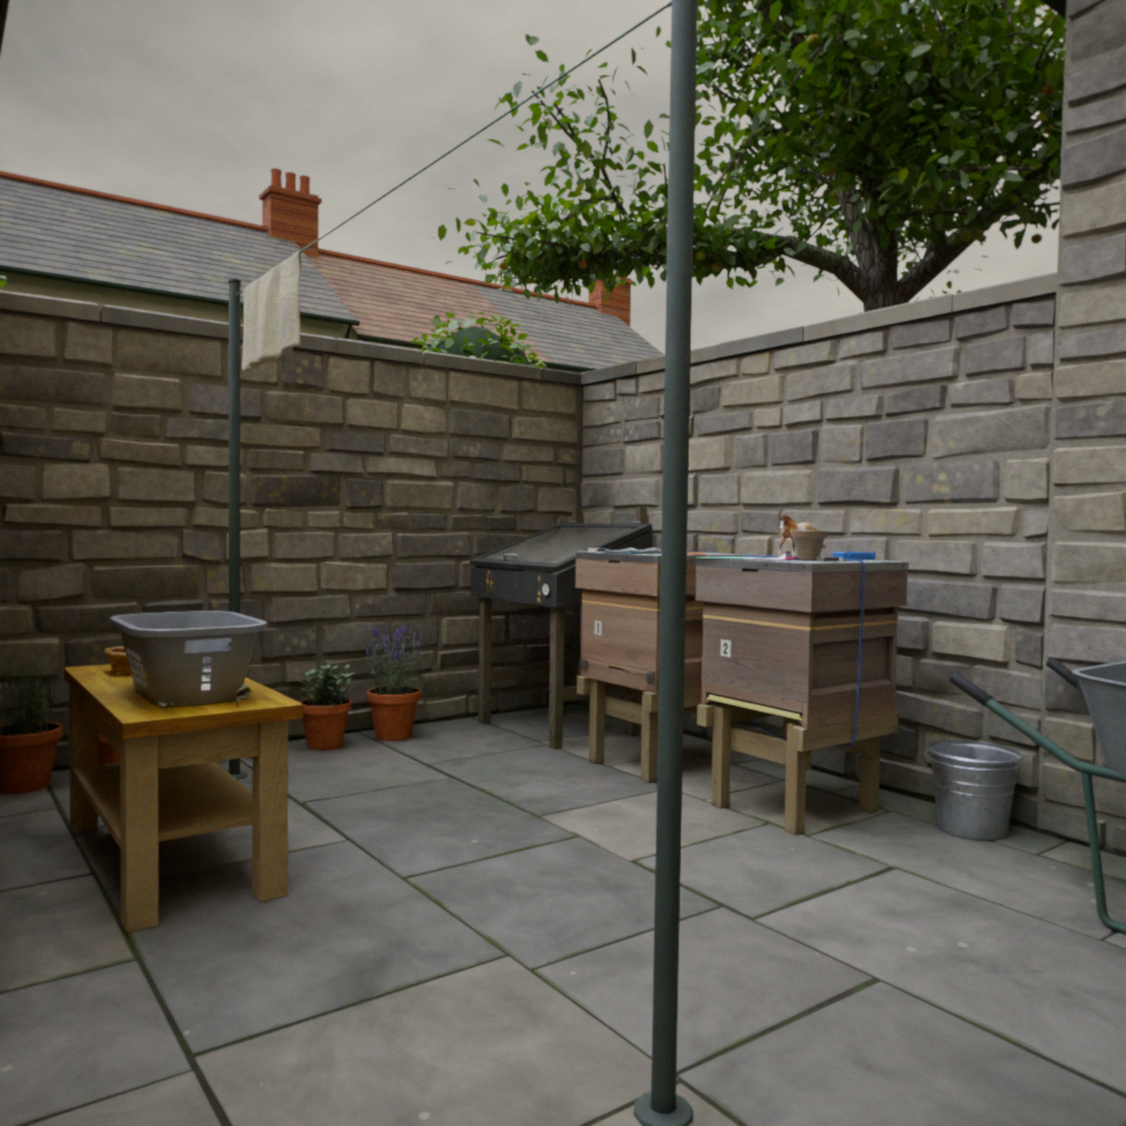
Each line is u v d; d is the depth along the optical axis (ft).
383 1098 4.961
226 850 8.680
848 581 9.345
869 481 11.193
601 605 11.830
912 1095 5.058
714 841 9.128
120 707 7.315
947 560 10.387
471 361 14.636
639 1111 4.836
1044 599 9.538
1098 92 8.957
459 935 6.950
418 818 9.715
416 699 13.249
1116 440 8.909
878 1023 5.793
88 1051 5.362
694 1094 5.038
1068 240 9.254
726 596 9.936
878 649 9.945
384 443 13.857
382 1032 5.606
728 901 7.666
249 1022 5.697
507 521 15.195
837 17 12.169
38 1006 5.847
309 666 13.278
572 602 12.734
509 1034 5.604
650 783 11.184
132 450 11.725
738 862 8.562
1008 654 9.868
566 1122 4.783
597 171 13.113
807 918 7.348
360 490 13.607
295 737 13.222
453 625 14.655
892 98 11.418
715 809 10.174
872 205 13.348
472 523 14.819
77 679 8.573
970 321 10.147
